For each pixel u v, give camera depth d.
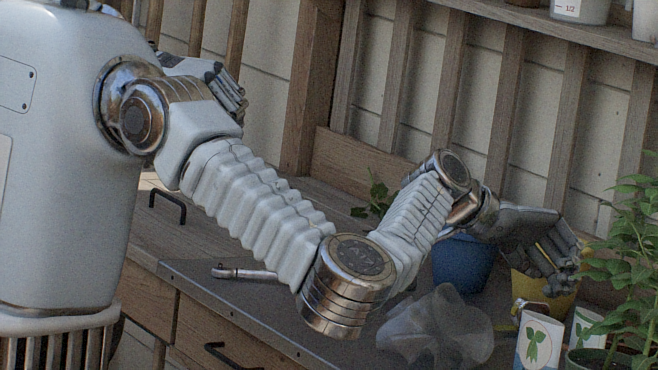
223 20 3.671
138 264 2.705
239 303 2.431
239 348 2.453
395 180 3.089
